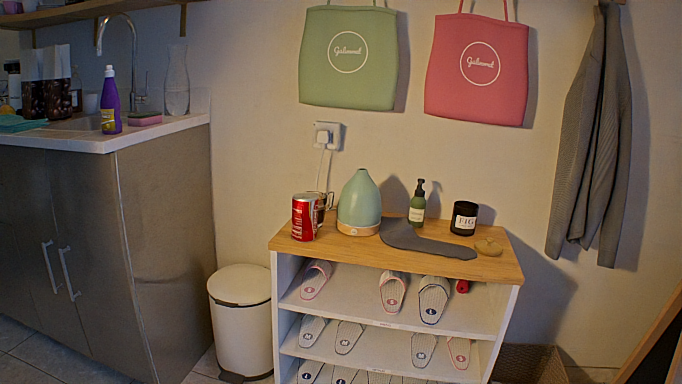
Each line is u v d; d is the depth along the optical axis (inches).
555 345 48.40
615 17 32.80
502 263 37.01
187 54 49.04
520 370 50.71
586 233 38.19
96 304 40.77
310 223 38.92
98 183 34.74
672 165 38.46
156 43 49.55
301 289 44.17
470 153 44.85
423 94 44.07
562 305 47.62
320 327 47.99
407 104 44.86
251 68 47.72
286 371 48.22
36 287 44.13
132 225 37.69
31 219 39.83
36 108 46.38
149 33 49.32
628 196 41.20
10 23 46.58
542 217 44.94
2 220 42.12
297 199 38.26
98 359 44.90
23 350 47.74
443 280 45.47
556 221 39.67
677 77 35.44
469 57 38.89
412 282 47.52
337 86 42.92
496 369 51.42
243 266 53.22
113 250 36.93
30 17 44.42
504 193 45.26
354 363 42.37
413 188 47.75
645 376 33.93
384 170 47.91
